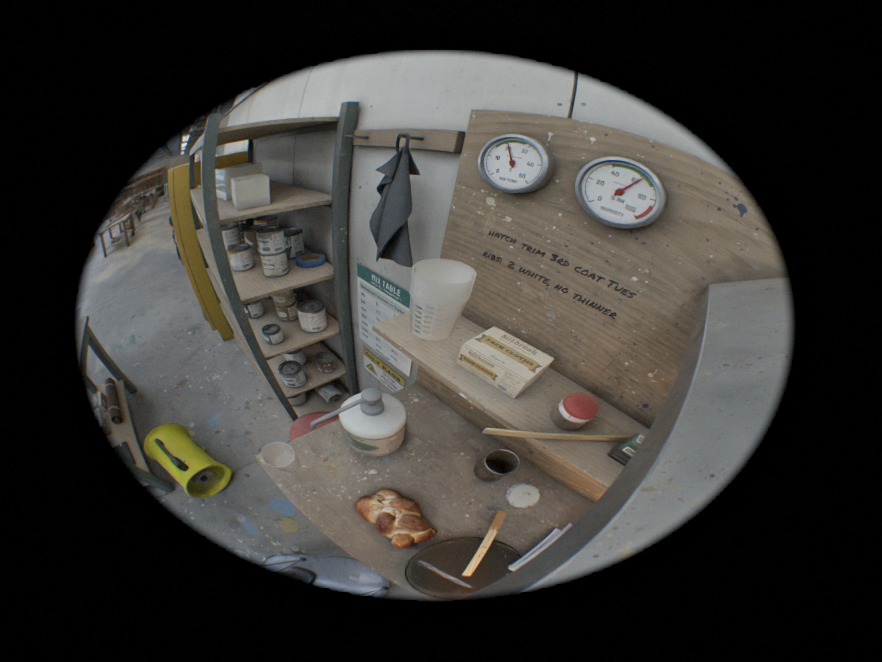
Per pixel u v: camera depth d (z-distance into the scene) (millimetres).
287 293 1142
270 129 640
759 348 118
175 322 2231
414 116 491
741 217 203
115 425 1021
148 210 6356
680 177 242
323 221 994
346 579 673
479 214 512
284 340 1155
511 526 596
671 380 389
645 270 356
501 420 466
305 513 568
